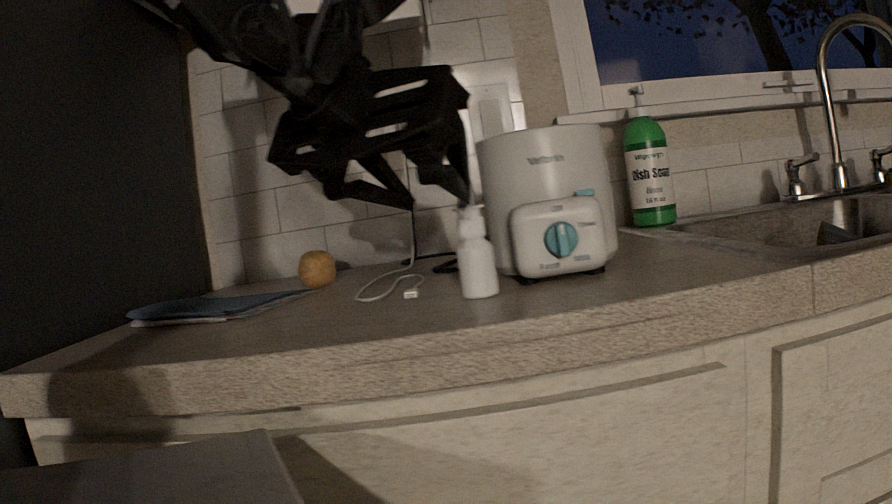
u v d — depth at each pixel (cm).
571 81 99.8
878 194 79.1
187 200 93.9
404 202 47.7
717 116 100.0
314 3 74.8
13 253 47.7
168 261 84.2
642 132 86.8
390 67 99.0
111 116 70.7
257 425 43.0
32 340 48.8
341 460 41.0
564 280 52.8
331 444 41.0
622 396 40.7
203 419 43.0
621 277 49.2
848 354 40.7
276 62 30.7
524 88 100.0
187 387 39.8
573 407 40.7
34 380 40.0
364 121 37.6
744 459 43.1
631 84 102.8
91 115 65.5
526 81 99.9
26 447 43.7
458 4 98.3
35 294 50.7
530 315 40.1
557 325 39.4
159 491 25.0
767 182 99.9
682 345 39.5
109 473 27.3
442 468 41.0
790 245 85.2
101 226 66.2
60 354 48.5
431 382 39.7
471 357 39.6
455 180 40.4
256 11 29.1
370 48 98.8
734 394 42.8
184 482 26.2
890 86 102.2
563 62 99.6
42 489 24.4
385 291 64.2
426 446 40.9
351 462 41.1
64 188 58.5
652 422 40.8
